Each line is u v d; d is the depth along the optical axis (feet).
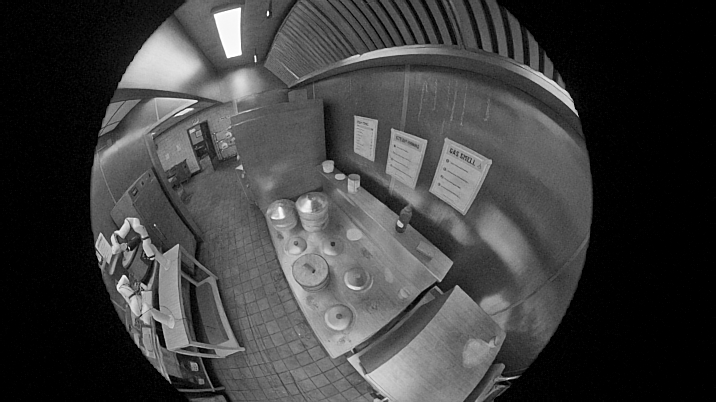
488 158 1.240
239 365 1.842
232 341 2.383
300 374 2.201
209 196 9.802
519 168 0.835
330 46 1.765
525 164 0.731
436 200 2.293
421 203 2.625
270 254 6.113
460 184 1.766
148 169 2.386
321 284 2.475
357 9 0.721
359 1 0.558
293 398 1.255
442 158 1.908
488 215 1.442
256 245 6.442
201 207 8.614
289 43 1.999
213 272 4.826
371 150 3.301
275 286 4.917
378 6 0.565
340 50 1.783
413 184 2.630
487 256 1.509
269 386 1.484
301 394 1.475
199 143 20.713
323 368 2.494
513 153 0.863
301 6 0.777
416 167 2.425
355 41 1.384
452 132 1.596
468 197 1.695
